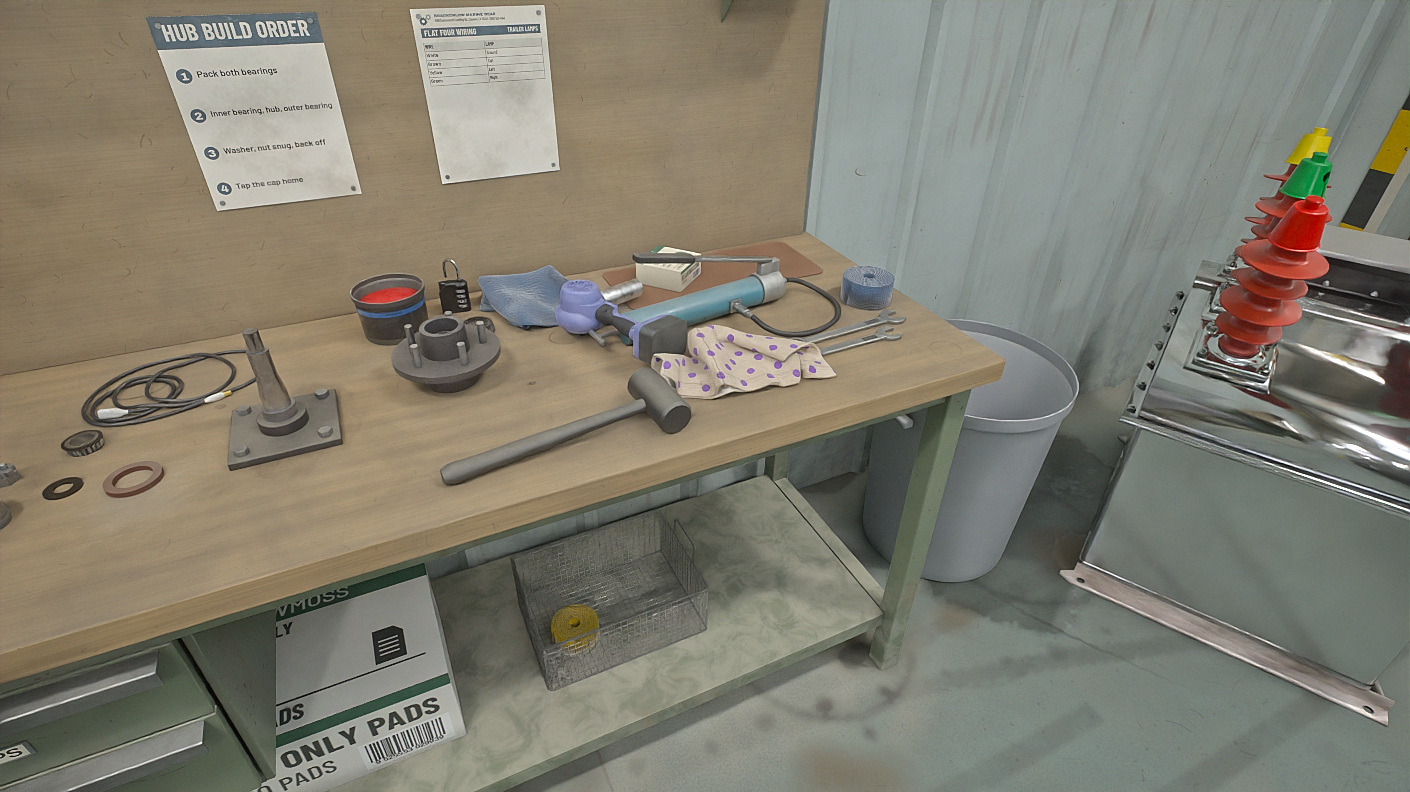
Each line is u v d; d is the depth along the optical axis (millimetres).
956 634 1833
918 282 2038
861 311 1394
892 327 1329
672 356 1142
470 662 1531
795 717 1636
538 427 1066
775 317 1366
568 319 1238
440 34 1174
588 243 1481
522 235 1410
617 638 1589
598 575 1736
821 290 1436
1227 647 1812
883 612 1667
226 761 991
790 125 1550
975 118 1823
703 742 1583
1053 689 1709
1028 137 1940
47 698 803
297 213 1216
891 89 1667
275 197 1188
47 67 989
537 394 1137
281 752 1209
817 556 1802
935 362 1243
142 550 851
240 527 886
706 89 1425
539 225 1415
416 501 930
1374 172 2547
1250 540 1690
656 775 1521
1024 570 2016
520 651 1556
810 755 1564
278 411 1010
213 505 916
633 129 1400
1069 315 2453
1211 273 2001
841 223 1804
